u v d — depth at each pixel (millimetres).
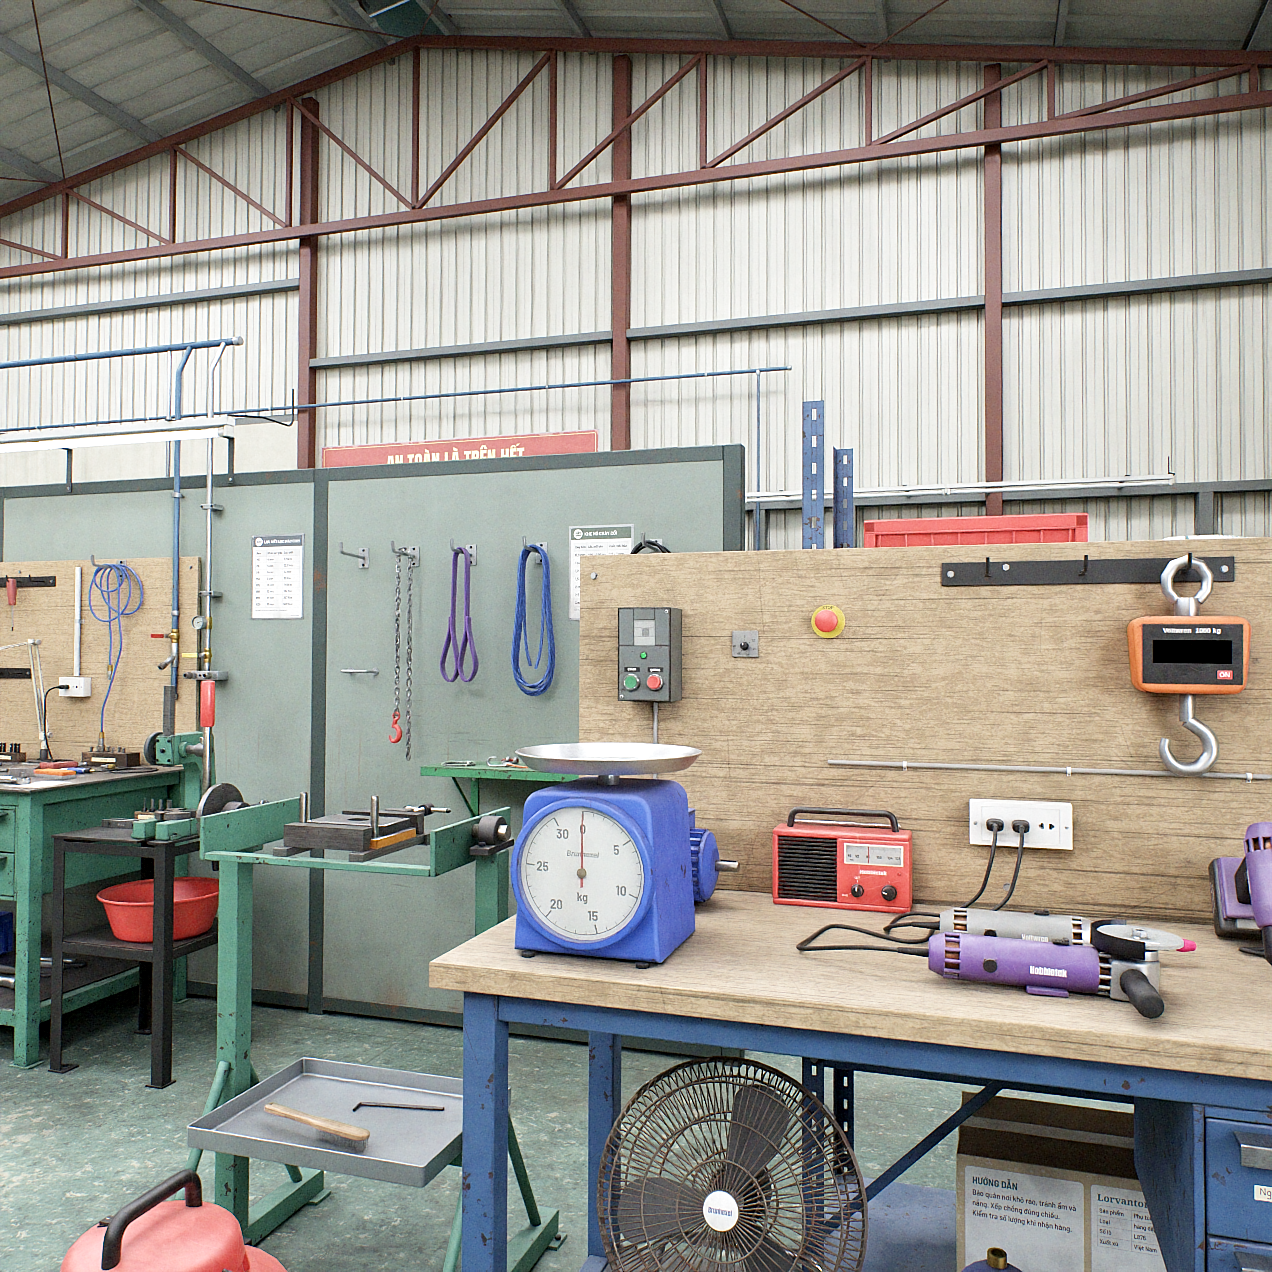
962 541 2006
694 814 1852
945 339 6933
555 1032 3505
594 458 3512
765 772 1931
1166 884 1726
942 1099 3080
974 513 6851
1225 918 1588
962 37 6861
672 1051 3382
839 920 1727
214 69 8074
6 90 7893
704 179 7223
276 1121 2179
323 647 3812
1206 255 6475
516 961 1488
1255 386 6377
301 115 8379
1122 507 6584
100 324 9089
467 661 3638
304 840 2077
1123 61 6441
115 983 3626
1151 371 6566
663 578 1999
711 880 1788
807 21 6972
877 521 2048
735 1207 1527
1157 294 6553
